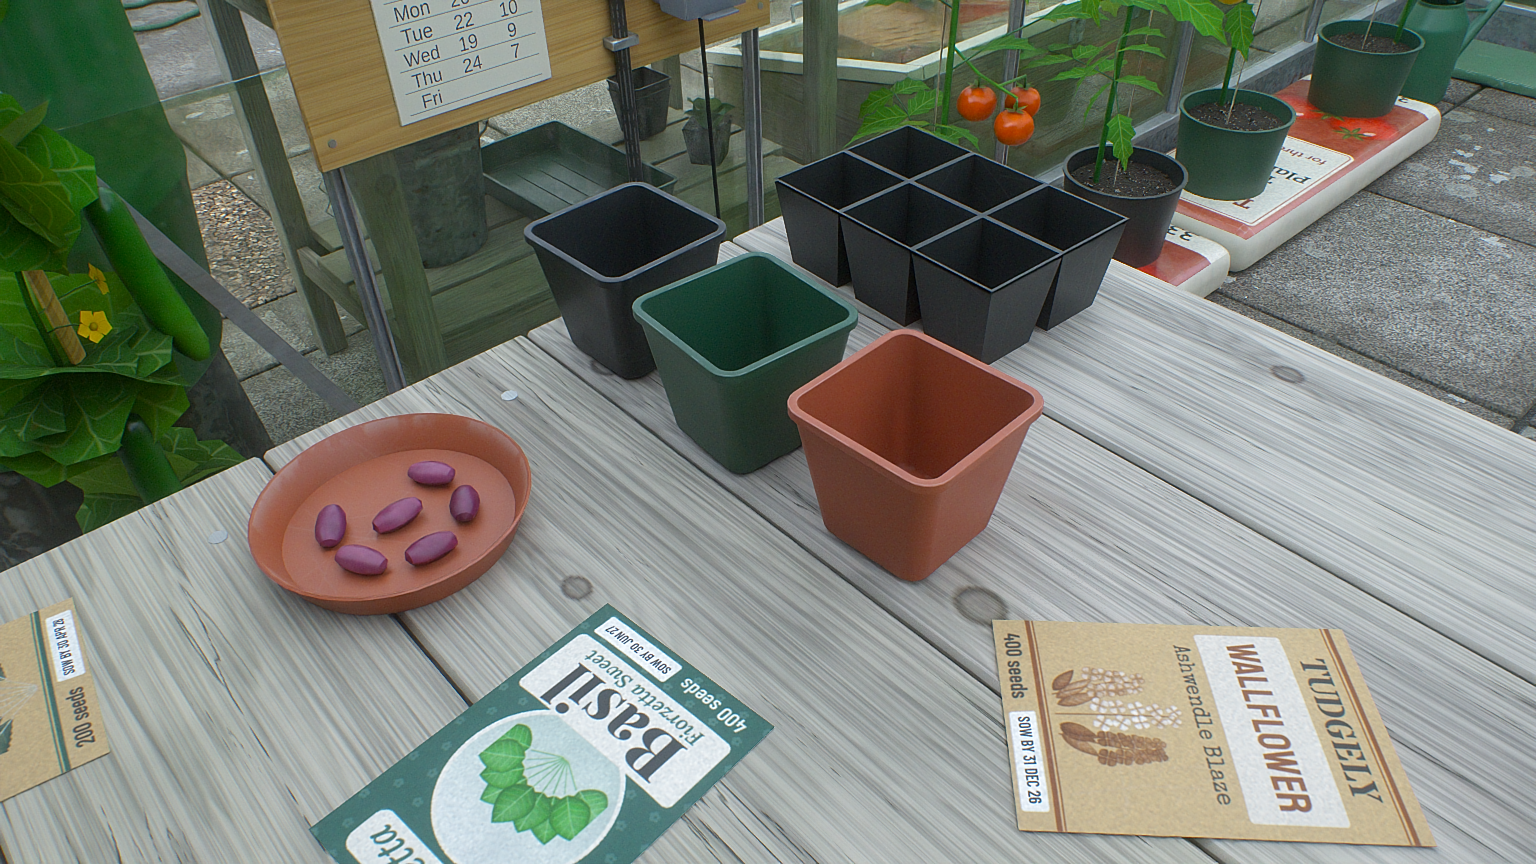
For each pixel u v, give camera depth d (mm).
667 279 495
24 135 758
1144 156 2039
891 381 444
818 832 341
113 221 808
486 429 473
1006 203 548
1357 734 361
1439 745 360
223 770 364
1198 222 2154
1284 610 406
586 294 496
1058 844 336
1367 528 438
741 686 385
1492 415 1812
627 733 368
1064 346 539
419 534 442
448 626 409
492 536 440
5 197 730
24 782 360
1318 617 403
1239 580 418
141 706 384
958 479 373
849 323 442
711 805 349
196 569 435
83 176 784
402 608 411
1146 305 565
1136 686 376
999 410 418
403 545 437
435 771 359
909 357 440
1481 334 1990
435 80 1233
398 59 1193
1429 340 1979
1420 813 340
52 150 773
